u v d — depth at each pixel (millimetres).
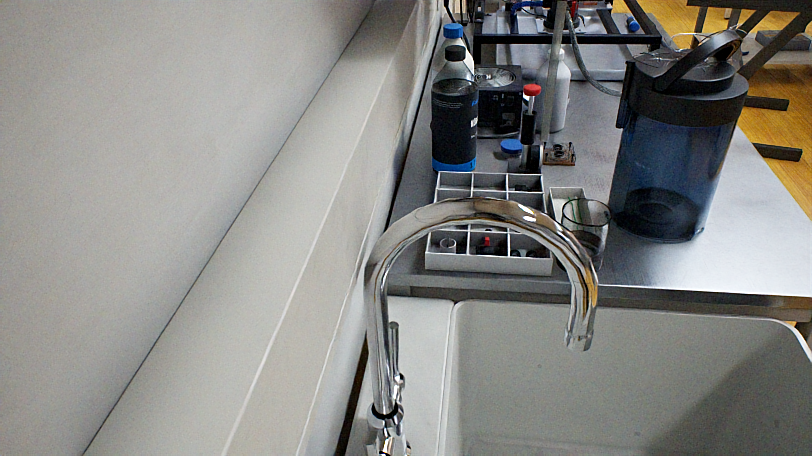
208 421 265
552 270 895
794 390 818
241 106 402
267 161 455
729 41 791
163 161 307
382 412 632
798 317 875
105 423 266
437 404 748
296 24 510
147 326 299
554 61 1206
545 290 884
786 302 841
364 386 776
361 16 769
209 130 357
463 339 934
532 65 1610
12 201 210
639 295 867
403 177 1141
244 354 297
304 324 362
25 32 213
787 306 845
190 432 260
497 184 1090
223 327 313
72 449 248
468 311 911
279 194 423
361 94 570
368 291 535
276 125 472
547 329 913
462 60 1021
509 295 920
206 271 353
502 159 1186
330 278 421
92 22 248
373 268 519
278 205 411
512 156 1182
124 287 278
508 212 470
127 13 272
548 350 935
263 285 340
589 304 511
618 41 1398
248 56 411
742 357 893
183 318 320
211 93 358
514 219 470
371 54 665
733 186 1074
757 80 3782
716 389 933
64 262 237
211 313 323
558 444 1042
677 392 947
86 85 246
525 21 1947
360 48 684
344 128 509
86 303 252
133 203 282
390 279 910
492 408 1020
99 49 253
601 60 1623
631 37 1389
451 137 1074
